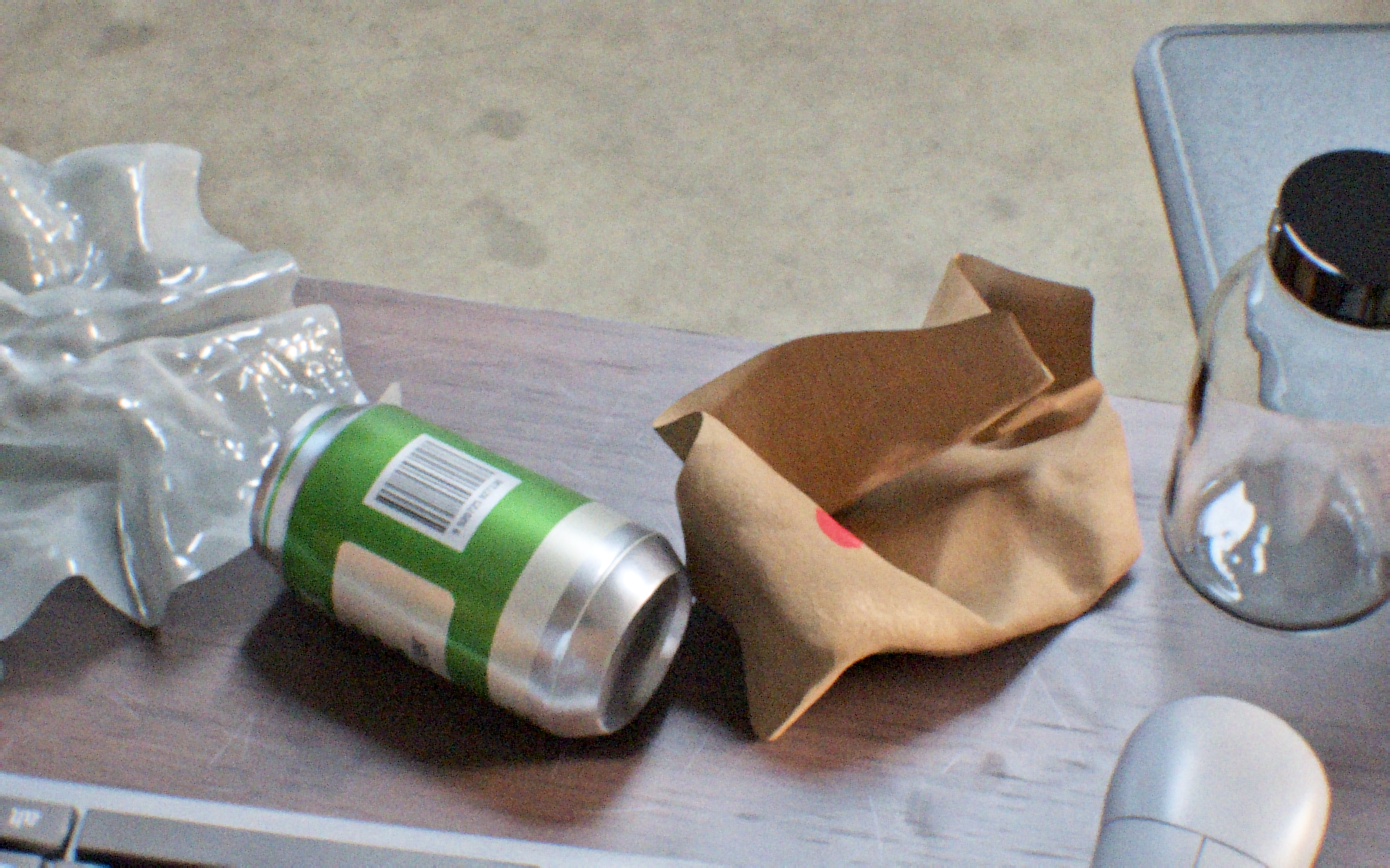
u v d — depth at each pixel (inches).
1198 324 49.56
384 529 27.92
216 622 30.01
